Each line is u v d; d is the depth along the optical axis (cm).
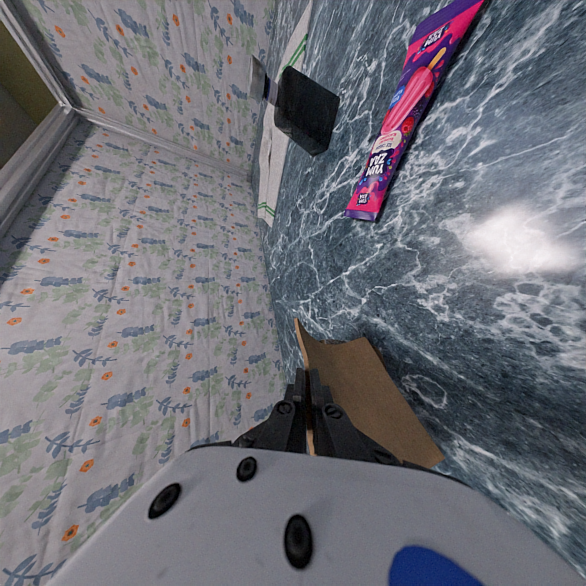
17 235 40.3
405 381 18.5
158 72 58.2
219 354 50.3
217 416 43.5
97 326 40.0
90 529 28.4
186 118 71.2
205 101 67.6
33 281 38.1
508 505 12.0
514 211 11.2
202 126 74.9
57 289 39.5
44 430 30.4
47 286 38.9
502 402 12.1
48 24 46.4
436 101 14.9
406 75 14.8
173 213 64.5
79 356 36.5
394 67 18.2
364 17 21.4
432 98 15.1
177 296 51.8
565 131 9.4
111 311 42.5
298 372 10.2
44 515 27.0
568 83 9.3
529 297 10.8
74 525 27.9
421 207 16.3
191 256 60.1
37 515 26.8
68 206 48.2
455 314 14.3
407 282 17.9
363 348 22.6
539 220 10.3
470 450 13.8
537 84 10.2
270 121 54.9
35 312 36.2
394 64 18.2
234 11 50.6
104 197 54.4
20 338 33.7
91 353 37.5
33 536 25.9
